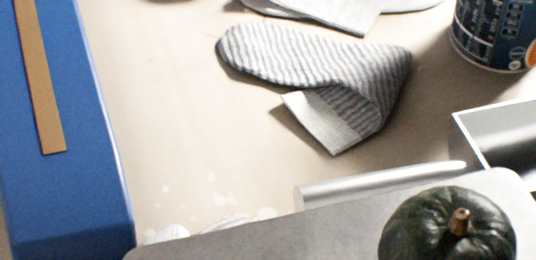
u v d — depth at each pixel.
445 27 0.852
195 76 0.790
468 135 0.688
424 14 0.863
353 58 0.795
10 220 0.614
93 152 0.641
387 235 0.489
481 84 0.801
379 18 0.856
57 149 0.639
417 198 0.494
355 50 0.805
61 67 0.699
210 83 0.785
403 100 0.782
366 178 0.654
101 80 0.782
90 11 0.845
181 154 0.728
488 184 0.564
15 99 0.673
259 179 0.714
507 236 0.479
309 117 0.755
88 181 0.633
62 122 0.659
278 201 0.700
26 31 0.724
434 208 0.485
